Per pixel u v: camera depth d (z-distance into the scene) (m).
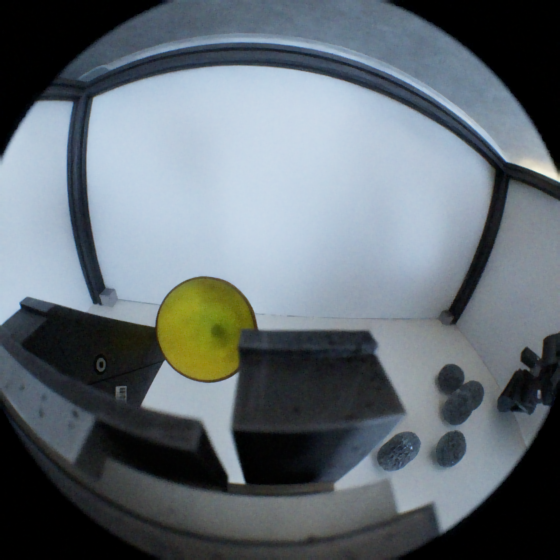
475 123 0.926
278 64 0.227
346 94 0.269
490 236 0.384
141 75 0.198
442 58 0.392
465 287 0.501
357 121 0.299
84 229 0.341
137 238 0.398
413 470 0.192
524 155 0.667
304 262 0.452
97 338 0.054
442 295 0.529
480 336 0.431
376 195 0.378
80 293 0.381
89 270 0.384
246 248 0.429
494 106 0.469
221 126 0.300
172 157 0.320
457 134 0.272
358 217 0.403
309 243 0.430
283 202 0.384
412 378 0.372
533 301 0.236
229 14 0.429
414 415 0.291
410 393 0.338
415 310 0.550
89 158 0.281
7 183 0.087
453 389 0.304
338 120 0.300
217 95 0.265
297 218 0.401
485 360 0.388
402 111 0.277
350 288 0.493
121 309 0.448
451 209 0.387
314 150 0.333
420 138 0.305
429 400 0.316
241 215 0.393
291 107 0.287
